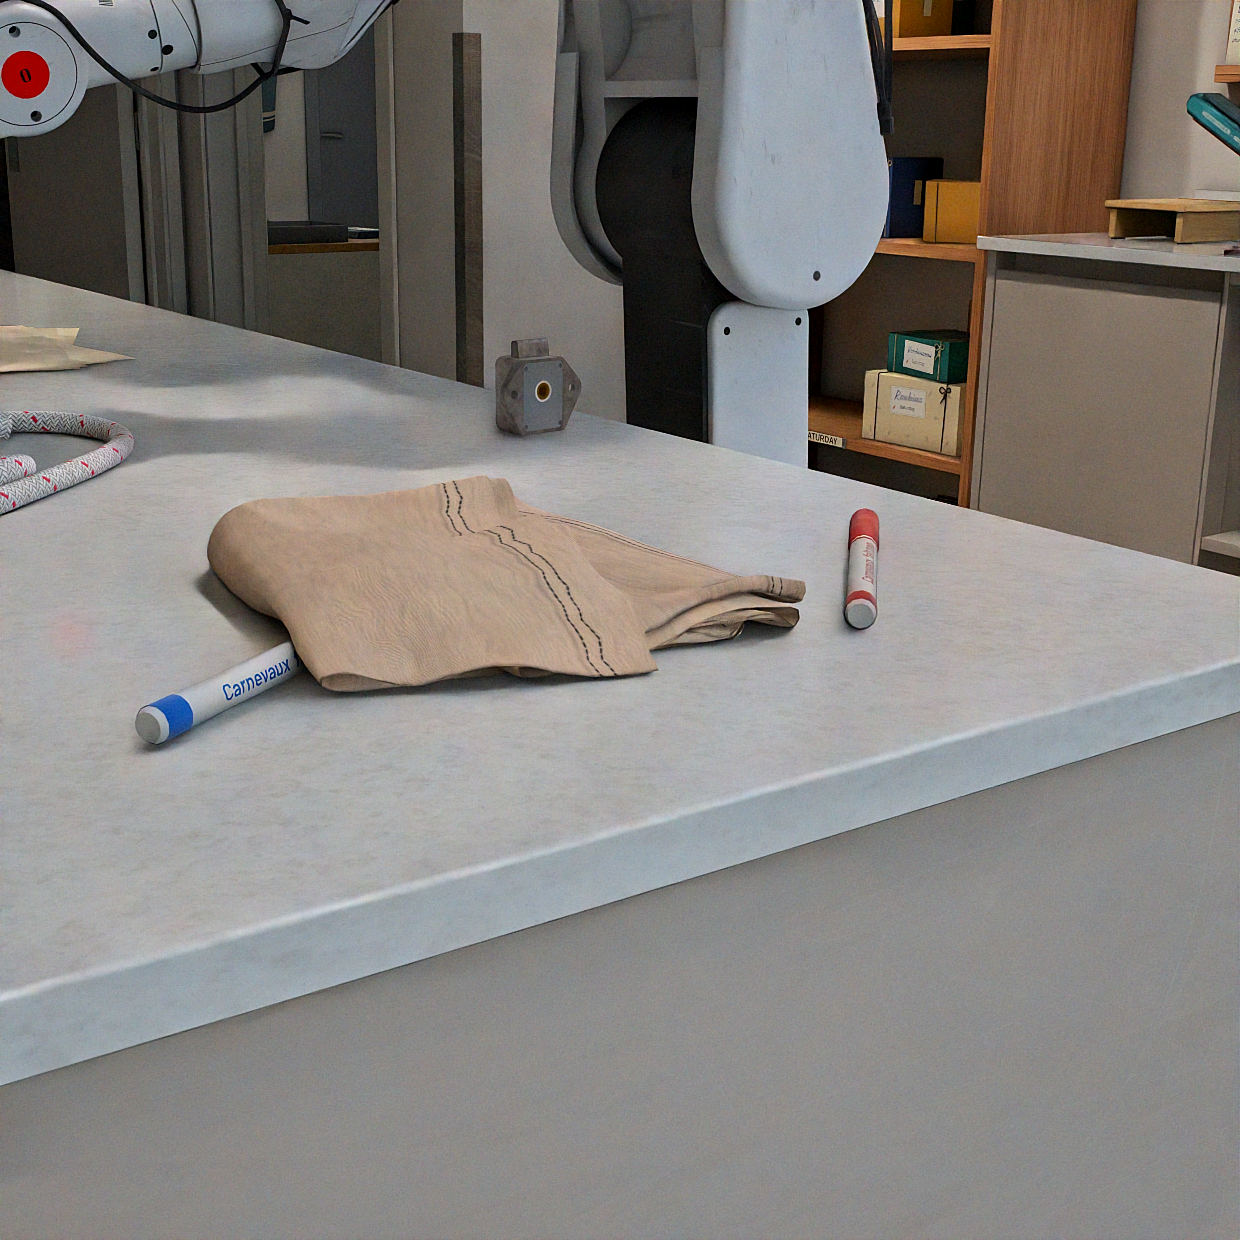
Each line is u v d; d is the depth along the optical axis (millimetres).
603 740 452
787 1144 477
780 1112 472
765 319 1235
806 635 548
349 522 597
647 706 479
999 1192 546
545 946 407
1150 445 2493
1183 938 574
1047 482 2663
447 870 371
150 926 343
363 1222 394
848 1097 488
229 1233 373
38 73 1050
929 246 3047
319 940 354
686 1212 459
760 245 1147
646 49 1222
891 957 484
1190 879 568
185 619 555
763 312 1232
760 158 1129
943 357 3131
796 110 1137
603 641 509
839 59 1148
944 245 3063
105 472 783
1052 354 2615
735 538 676
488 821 398
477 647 489
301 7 1124
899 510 730
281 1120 374
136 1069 349
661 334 1252
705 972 441
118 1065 346
